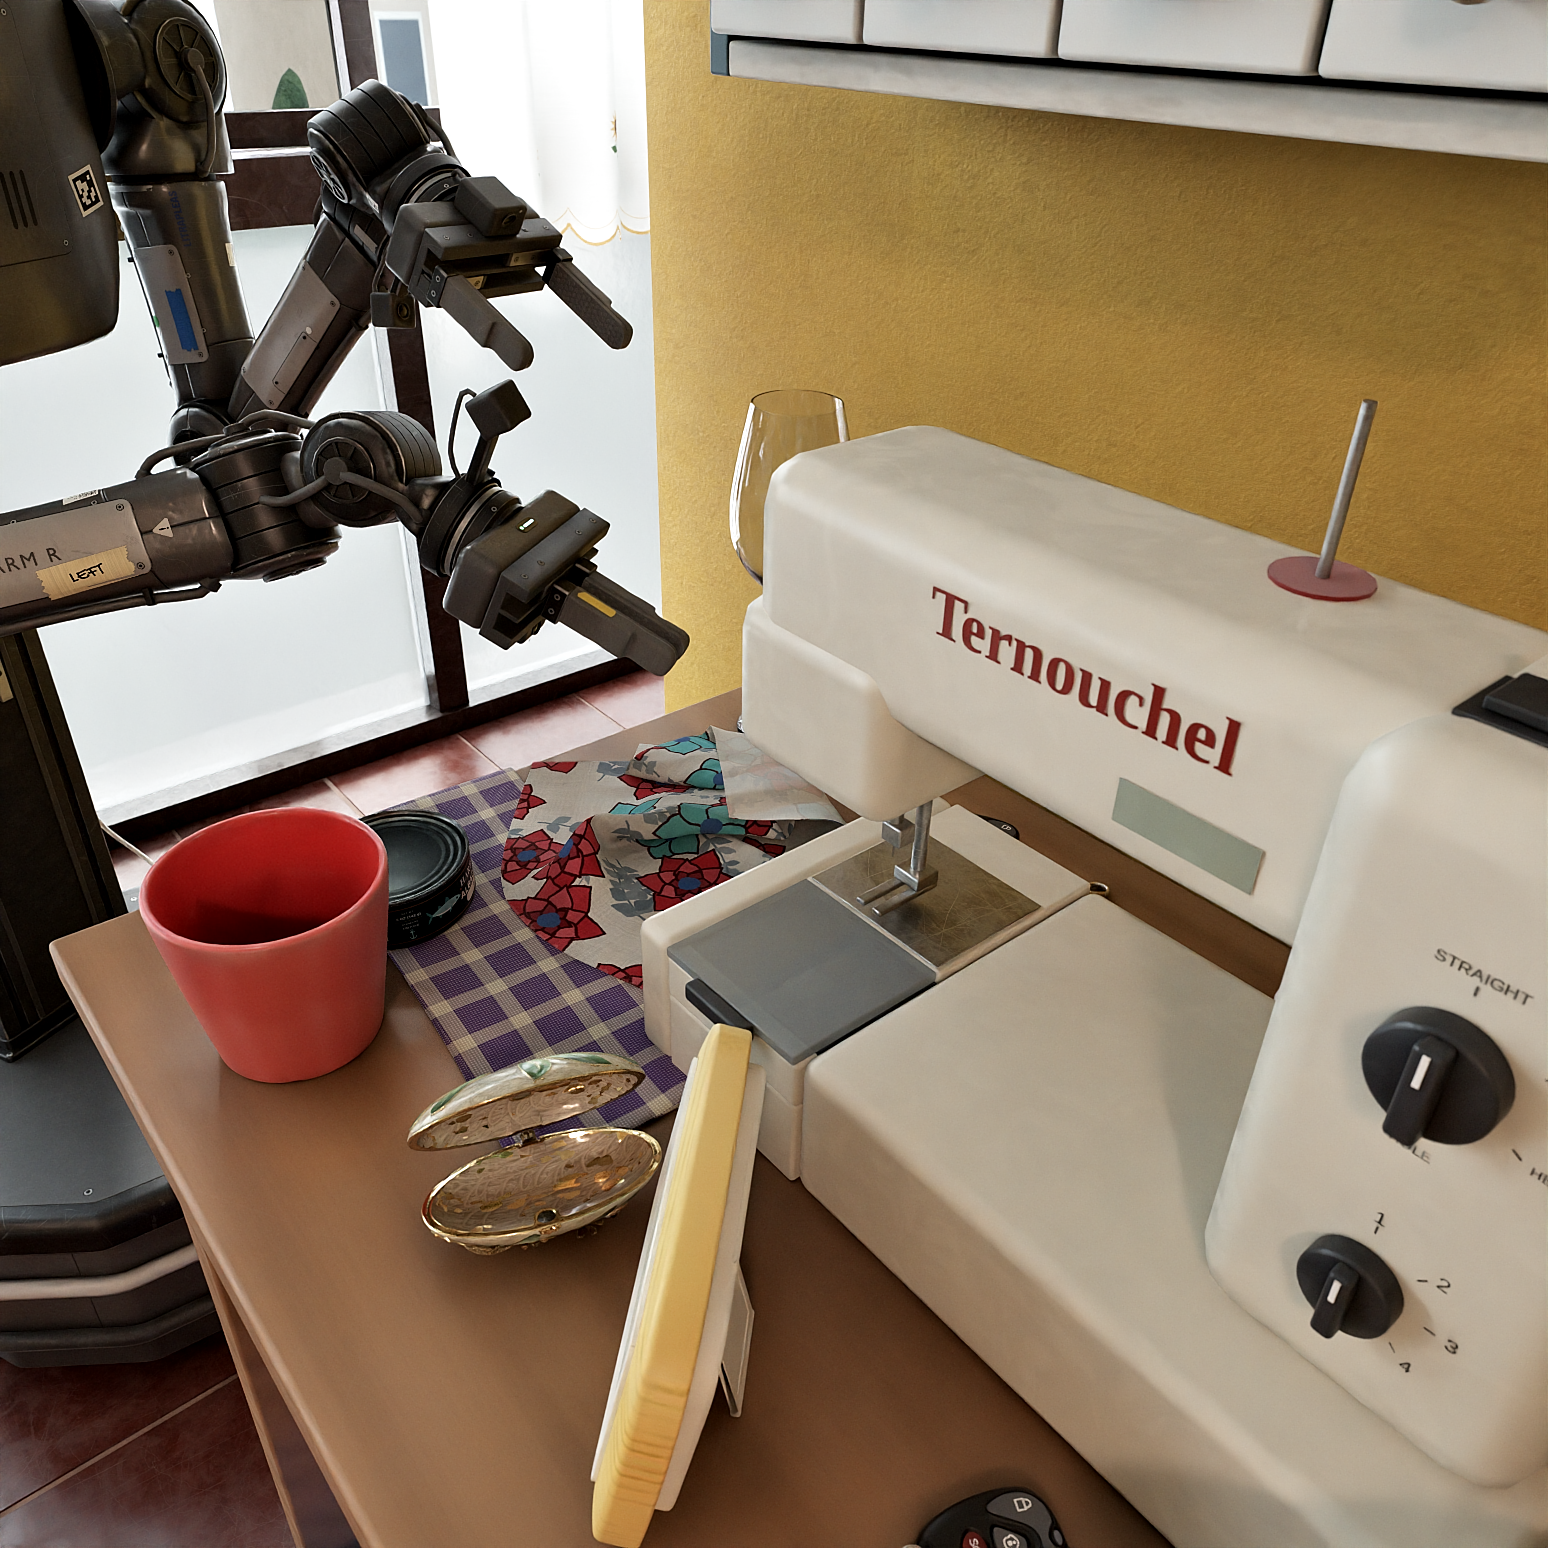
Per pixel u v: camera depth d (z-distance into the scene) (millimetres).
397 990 652
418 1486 441
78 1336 1207
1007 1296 451
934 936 577
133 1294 1199
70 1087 1258
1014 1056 516
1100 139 678
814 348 902
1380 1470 376
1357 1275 356
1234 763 361
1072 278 719
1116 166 676
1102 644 386
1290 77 471
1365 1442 383
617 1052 615
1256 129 454
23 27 873
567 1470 446
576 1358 482
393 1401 466
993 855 634
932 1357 485
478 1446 453
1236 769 361
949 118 748
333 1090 593
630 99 1987
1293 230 616
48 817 1260
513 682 2440
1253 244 633
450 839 704
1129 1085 504
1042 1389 453
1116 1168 468
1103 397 729
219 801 2112
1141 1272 431
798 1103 527
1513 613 596
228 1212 535
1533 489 572
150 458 767
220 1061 608
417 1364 478
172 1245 1197
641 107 1990
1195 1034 529
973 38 509
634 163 2035
